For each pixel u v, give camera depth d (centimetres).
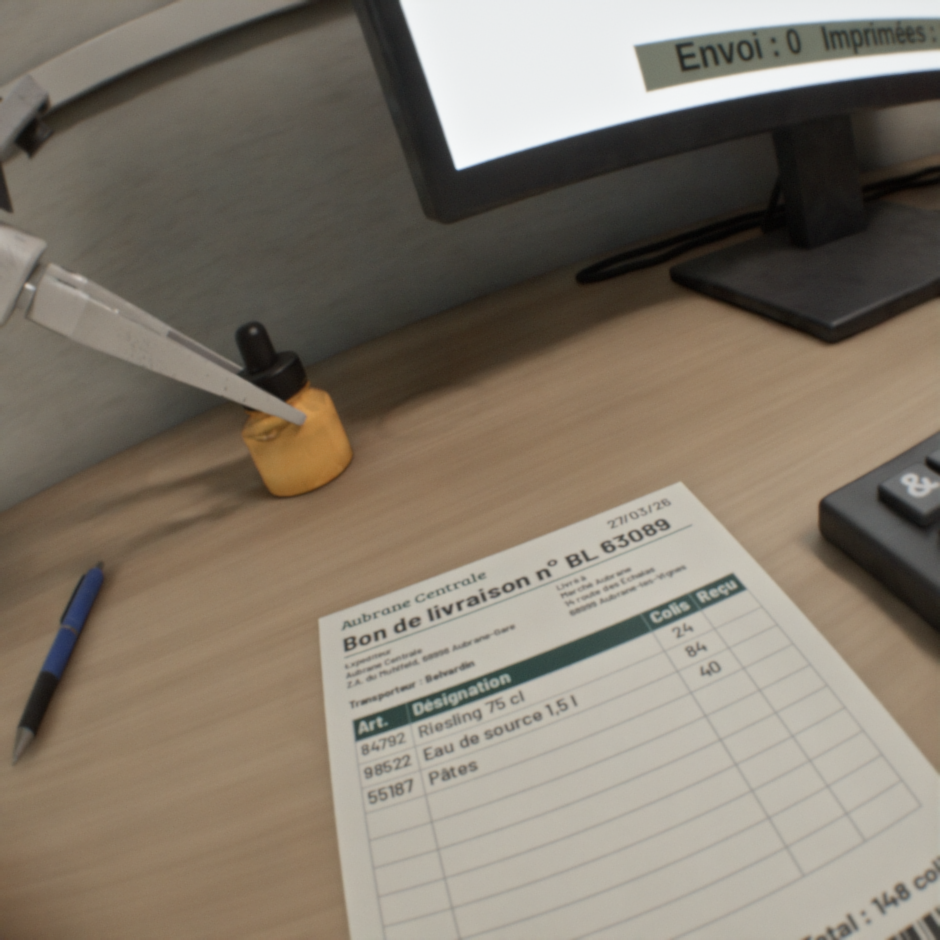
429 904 15.3
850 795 14.2
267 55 43.0
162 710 24.4
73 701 26.2
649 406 33.0
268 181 47.1
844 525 20.3
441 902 15.3
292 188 47.8
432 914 15.1
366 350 52.1
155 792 20.8
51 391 47.9
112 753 22.9
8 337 45.0
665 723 18.1
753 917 12.6
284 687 23.9
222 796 20.1
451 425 37.3
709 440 29.1
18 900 17.3
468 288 55.1
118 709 25.0
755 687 18.1
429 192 31.0
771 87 32.8
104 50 37.6
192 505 38.7
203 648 27.0
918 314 32.9
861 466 24.4
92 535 39.7
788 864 13.4
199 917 16.2
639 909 13.7
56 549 39.7
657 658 20.2
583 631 22.1
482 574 26.1
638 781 16.8
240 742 22.0
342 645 24.9
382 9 26.3
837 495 21.2
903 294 33.0
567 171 32.0
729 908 13.0
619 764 17.5
